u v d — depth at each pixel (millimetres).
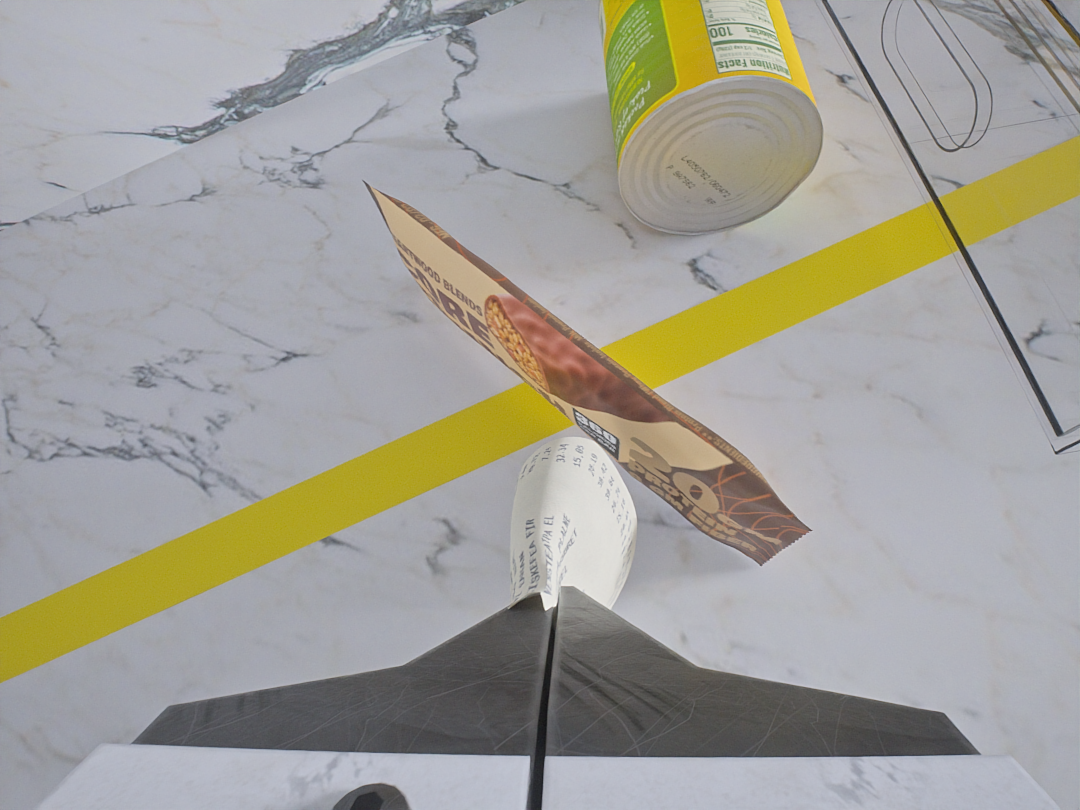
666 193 232
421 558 214
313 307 267
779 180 227
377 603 209
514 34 326
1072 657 173
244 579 220
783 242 247
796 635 186
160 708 204
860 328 226
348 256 277
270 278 278
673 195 232
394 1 309
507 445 227
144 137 314
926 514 195
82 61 273
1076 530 187
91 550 233
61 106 285
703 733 52
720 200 236
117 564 229
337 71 328
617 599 199
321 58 318
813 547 196
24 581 232
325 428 241
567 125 292
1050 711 168
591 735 52
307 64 318
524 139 292
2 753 205
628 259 254
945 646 179
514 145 291
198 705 57
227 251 289
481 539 213
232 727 54
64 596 227
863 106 271
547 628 82
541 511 113
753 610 191
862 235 242
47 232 315
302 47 310
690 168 219
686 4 205
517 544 111
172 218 305
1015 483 195
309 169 305
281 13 292
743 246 248
